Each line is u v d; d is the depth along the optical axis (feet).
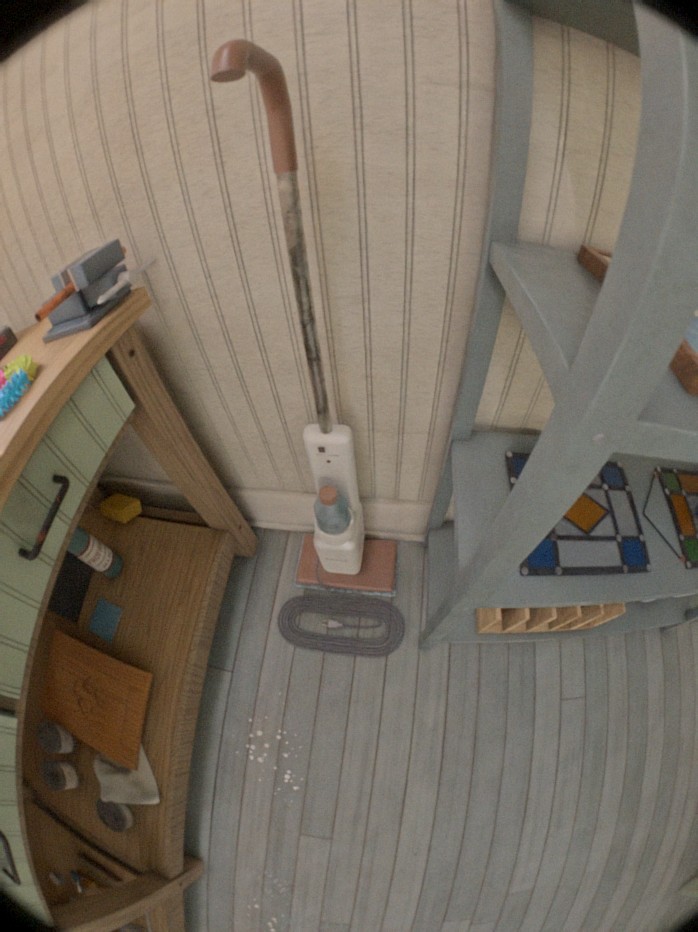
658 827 1.204
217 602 2.751
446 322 1.666
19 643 0.788
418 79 0.667
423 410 2.215
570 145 0.768
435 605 2.731
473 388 1.769
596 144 0.714
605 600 1.478
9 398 0.857
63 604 2.464
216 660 2.875
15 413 0.862
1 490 0.743
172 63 0.475
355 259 1.431
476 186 1.053
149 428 1.859
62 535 1.131
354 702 2.662
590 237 1.106
